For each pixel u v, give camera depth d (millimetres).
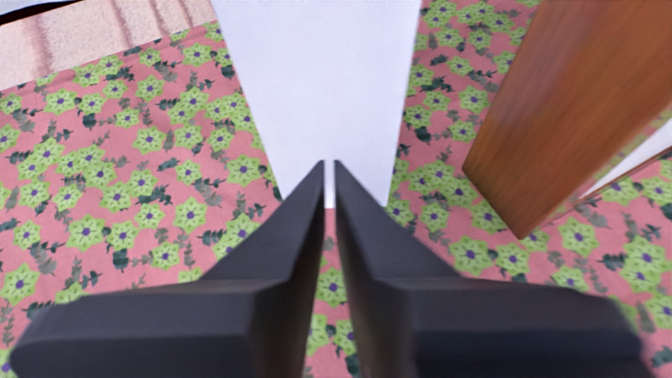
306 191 105
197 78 272
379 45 122
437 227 220
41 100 269
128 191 238
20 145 254
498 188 207
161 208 232
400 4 110
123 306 51
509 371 51
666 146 204
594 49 125
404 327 56
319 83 137
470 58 270
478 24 282
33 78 279
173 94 267
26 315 209
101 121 260
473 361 52
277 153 176
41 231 229
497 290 53
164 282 214
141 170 243
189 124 256
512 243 215
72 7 307
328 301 206
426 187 231
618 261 209
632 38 114
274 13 112
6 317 209
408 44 122
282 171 190
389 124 158
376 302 73
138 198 235
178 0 306
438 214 224
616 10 114
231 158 244
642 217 218
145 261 219
